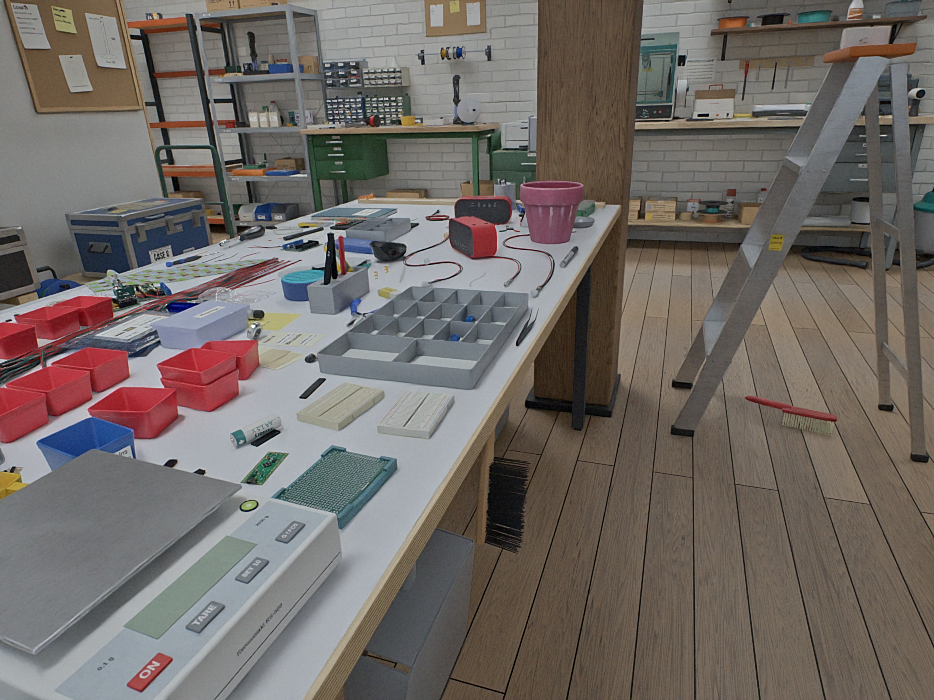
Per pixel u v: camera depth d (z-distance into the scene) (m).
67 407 0.662
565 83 1.799
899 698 1.121
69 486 0.428
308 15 4.979
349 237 1.431
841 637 1.251
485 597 1.382
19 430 0.610
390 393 0.682
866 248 4.309
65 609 0.321
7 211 3.172
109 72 3.637
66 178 3.459
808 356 2.583
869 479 1.754
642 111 3.930
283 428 0.615
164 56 5.578
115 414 0.591
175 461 0.558
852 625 1.278
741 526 1.581
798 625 1.282
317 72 5.102
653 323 3.020
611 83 1.759
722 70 4.211
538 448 1.968
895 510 1.622
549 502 1.702
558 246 1.340
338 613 0.387
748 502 1.673
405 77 4.857
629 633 1.277
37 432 0.623
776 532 1.556
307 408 0.634
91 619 0.332
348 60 5.037
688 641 1.253
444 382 0.688
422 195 5.088
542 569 1.459
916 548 1.485
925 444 1.917
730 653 1.223
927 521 1.577
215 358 0.686
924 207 3.848
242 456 0.567
